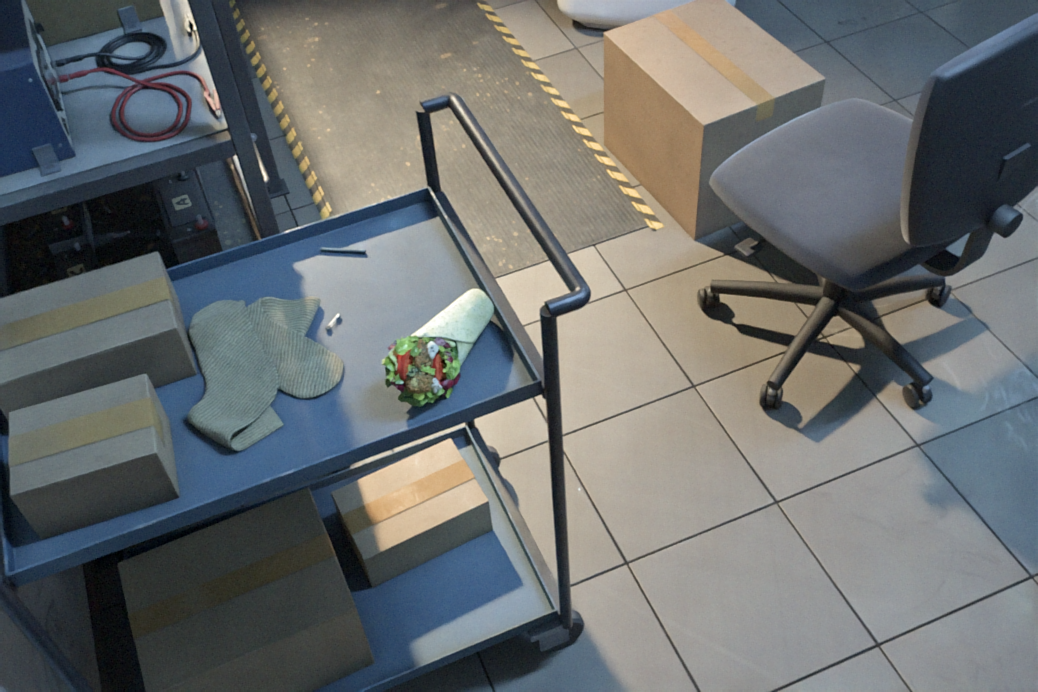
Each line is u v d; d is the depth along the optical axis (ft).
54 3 6.027
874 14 11.008
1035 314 8.127
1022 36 5.426
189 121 5.579
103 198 7.177
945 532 6.941
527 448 7.651
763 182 7.054
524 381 4.799
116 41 6.129
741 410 7.726
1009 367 7.805
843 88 10.209
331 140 10.264
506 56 10.995
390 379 4.600
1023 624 6.484
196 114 5.617
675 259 8.825
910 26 10.809
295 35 11.578
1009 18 10.768
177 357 4.860
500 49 11.093
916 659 6.387
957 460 7.304
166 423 4.696
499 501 6.811
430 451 6.717
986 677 6.283
